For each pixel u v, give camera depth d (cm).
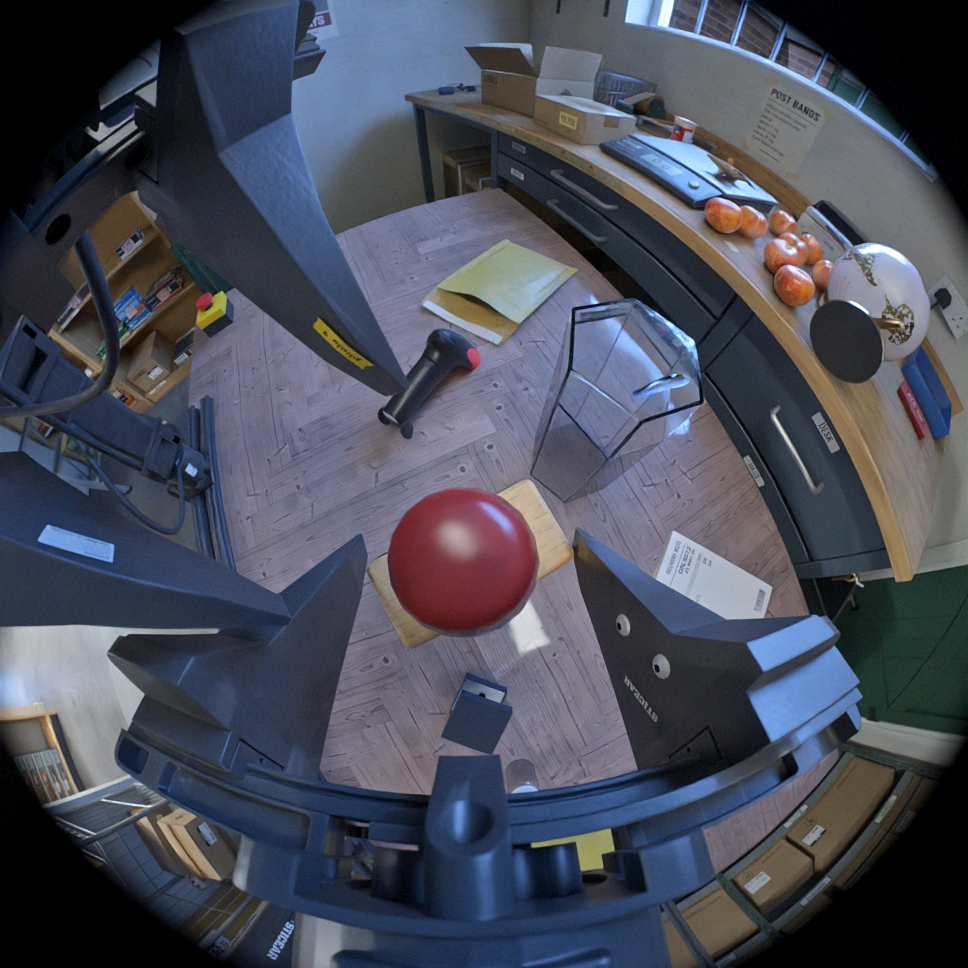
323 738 7.0
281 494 42.3
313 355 49.3
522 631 37.1
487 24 55.3
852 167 23.1
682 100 51.0
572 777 30.8
